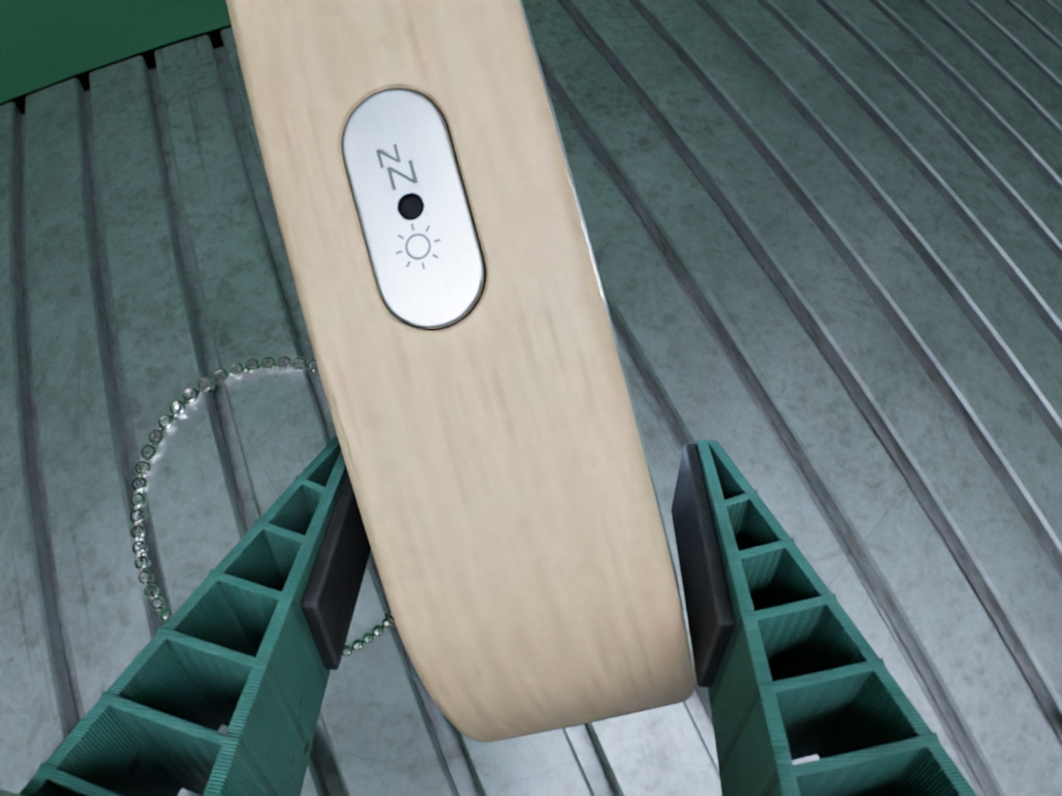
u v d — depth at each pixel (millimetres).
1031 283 337
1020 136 391
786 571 82
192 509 270
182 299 315
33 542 261
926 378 308
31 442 288
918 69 415
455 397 81
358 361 81
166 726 62
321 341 81
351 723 236
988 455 298
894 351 314
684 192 354
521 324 79
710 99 388
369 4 77
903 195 360
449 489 82
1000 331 321
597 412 79
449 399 81
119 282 319
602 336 79
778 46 416
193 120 371
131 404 290
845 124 385
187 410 289
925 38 432
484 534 82
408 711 239
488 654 85
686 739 237
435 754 232
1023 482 285
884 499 280
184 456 280
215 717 82
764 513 87
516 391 80
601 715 97
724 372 306
